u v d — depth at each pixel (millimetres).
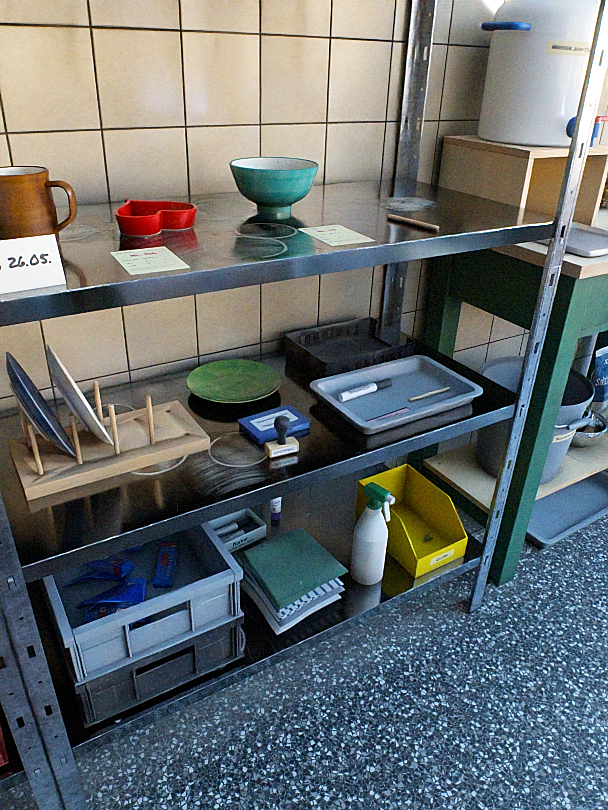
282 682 1348
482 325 1786
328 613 1278
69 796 1054
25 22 923
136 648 1026
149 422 1012
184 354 1320
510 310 1370
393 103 1315
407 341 1391
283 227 960
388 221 1017
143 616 985
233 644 1144
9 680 876
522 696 1331
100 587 1156
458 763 1199
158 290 742
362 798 1136
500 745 1233
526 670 1390
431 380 1308
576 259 1198
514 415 1254
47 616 1247
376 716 1283
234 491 965
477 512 1622
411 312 1616
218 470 1012
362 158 1336
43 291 679
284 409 1163
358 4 1179
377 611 1309
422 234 948
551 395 1338
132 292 726
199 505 932
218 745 1218
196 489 966
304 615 1268
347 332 1531
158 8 1007
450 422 1167
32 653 1169
